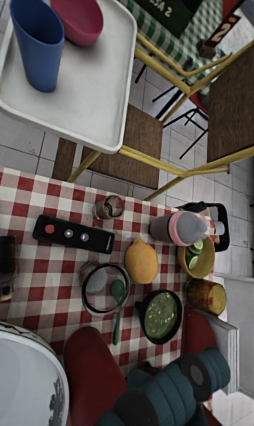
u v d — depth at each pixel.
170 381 0.073
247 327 0.628
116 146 0.355
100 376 0.212
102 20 0.336
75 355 0.260
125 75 0.402
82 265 0.333
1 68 0.268
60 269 0.313
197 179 1.647
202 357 0.088
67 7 0.338
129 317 0.370
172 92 1.598
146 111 1.418
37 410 0.241
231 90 0.426
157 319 0.348
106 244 0.342
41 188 0.311
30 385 0.256
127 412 0.061
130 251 0.341
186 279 0.462
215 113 0.458
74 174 0.541
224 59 0.461
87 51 0.361
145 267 0.322
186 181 1.568
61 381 0.216
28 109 0.295
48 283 0.302
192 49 0.576
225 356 0.351
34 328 0.285
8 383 0.253
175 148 1.542
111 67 0.387
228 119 0.418
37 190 0.308
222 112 0.438
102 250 0.338
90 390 0.199
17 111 0.272
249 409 1.685
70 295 0.317
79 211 0.341
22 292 0.282
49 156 1.015
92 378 0.212
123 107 0.378
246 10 2.545
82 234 0.318
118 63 0.397
